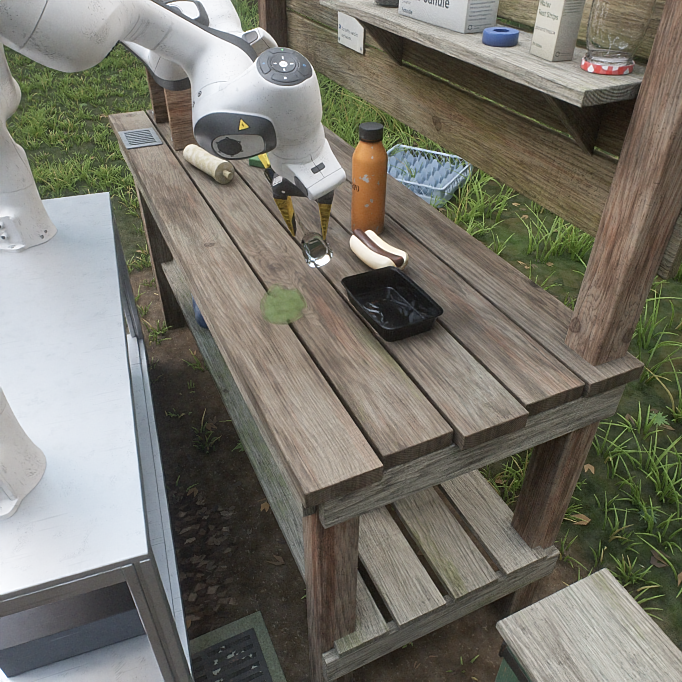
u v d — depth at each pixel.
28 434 1.023
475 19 0.983
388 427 0.854
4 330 1.253
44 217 1.547
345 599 1.042
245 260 1.247
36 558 0.839
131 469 0.965
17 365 1.165
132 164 1.635
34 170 3.508
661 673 0.848
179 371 2.165
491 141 1.159
